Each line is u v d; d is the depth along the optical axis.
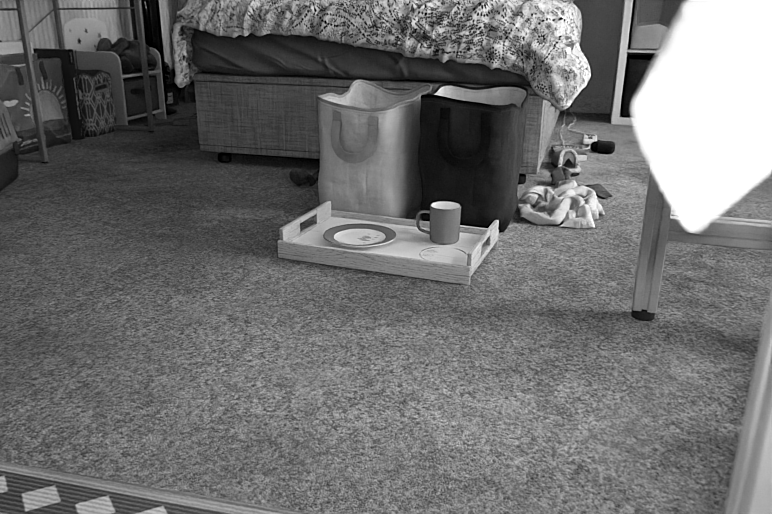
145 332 1.391
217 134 2.758
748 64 0.264
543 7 2.290
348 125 1.993
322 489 0.950
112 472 0.980
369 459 1.013
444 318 1.465
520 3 2.355
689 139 0.289
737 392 1.197
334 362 1.283
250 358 1.295
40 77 2.996
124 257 1.792
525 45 2.294
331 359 1.294
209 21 2.543
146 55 3.355
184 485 0.955
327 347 1.338
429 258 1.725
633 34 3.641
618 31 4.041
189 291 1.588
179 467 0.992
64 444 1.041
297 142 2.677
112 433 1.068
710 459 1.020
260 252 1.837
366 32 2.416
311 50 2.538
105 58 3.444
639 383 1.222
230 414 1.120
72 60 3.170
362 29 2.412
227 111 2.715
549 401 1.164
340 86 2.562
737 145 0.270
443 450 1.035
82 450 1.027
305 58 2.555
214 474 0.978
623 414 1.130
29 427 1.081
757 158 0.263
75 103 3.215
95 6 3.703
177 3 4.250
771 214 2.207
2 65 2.801
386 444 1.048
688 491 0.953
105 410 1.127
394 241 1.844
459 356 1.309
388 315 1.477
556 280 1.671
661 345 1.359
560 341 1.371
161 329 1.405
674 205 0.300
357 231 1.895
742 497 0.402
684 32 0.294
